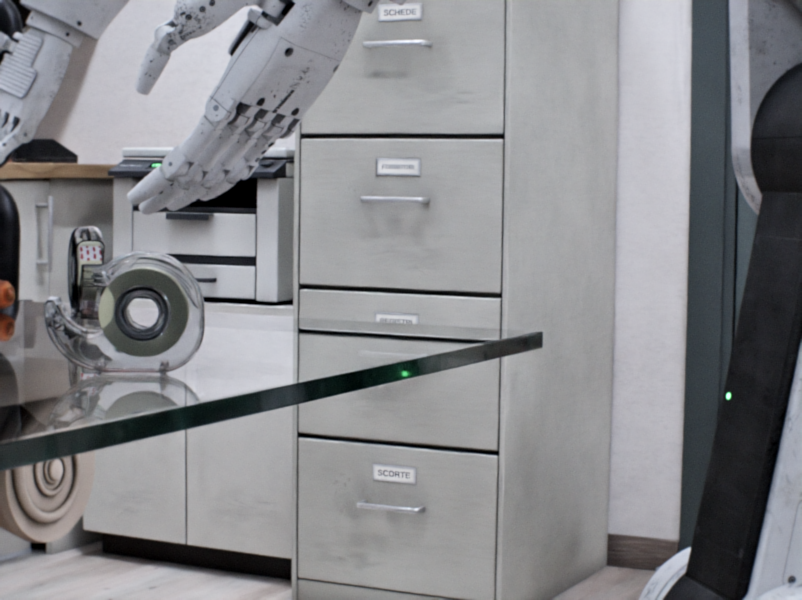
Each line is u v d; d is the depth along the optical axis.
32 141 4.217
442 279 3.324
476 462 3.314
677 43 3.736
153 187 1.016
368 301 3.398
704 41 3.701
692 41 3.713
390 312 3.378
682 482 3.784
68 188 3.888
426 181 3.326
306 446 3.481
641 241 3.802
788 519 1.282
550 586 3.547
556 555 3.569
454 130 3.293
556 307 3.499
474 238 3.288
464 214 3.295
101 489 3.844
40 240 3.796
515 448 3.336
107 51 4.416
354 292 3.412
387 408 3.394
